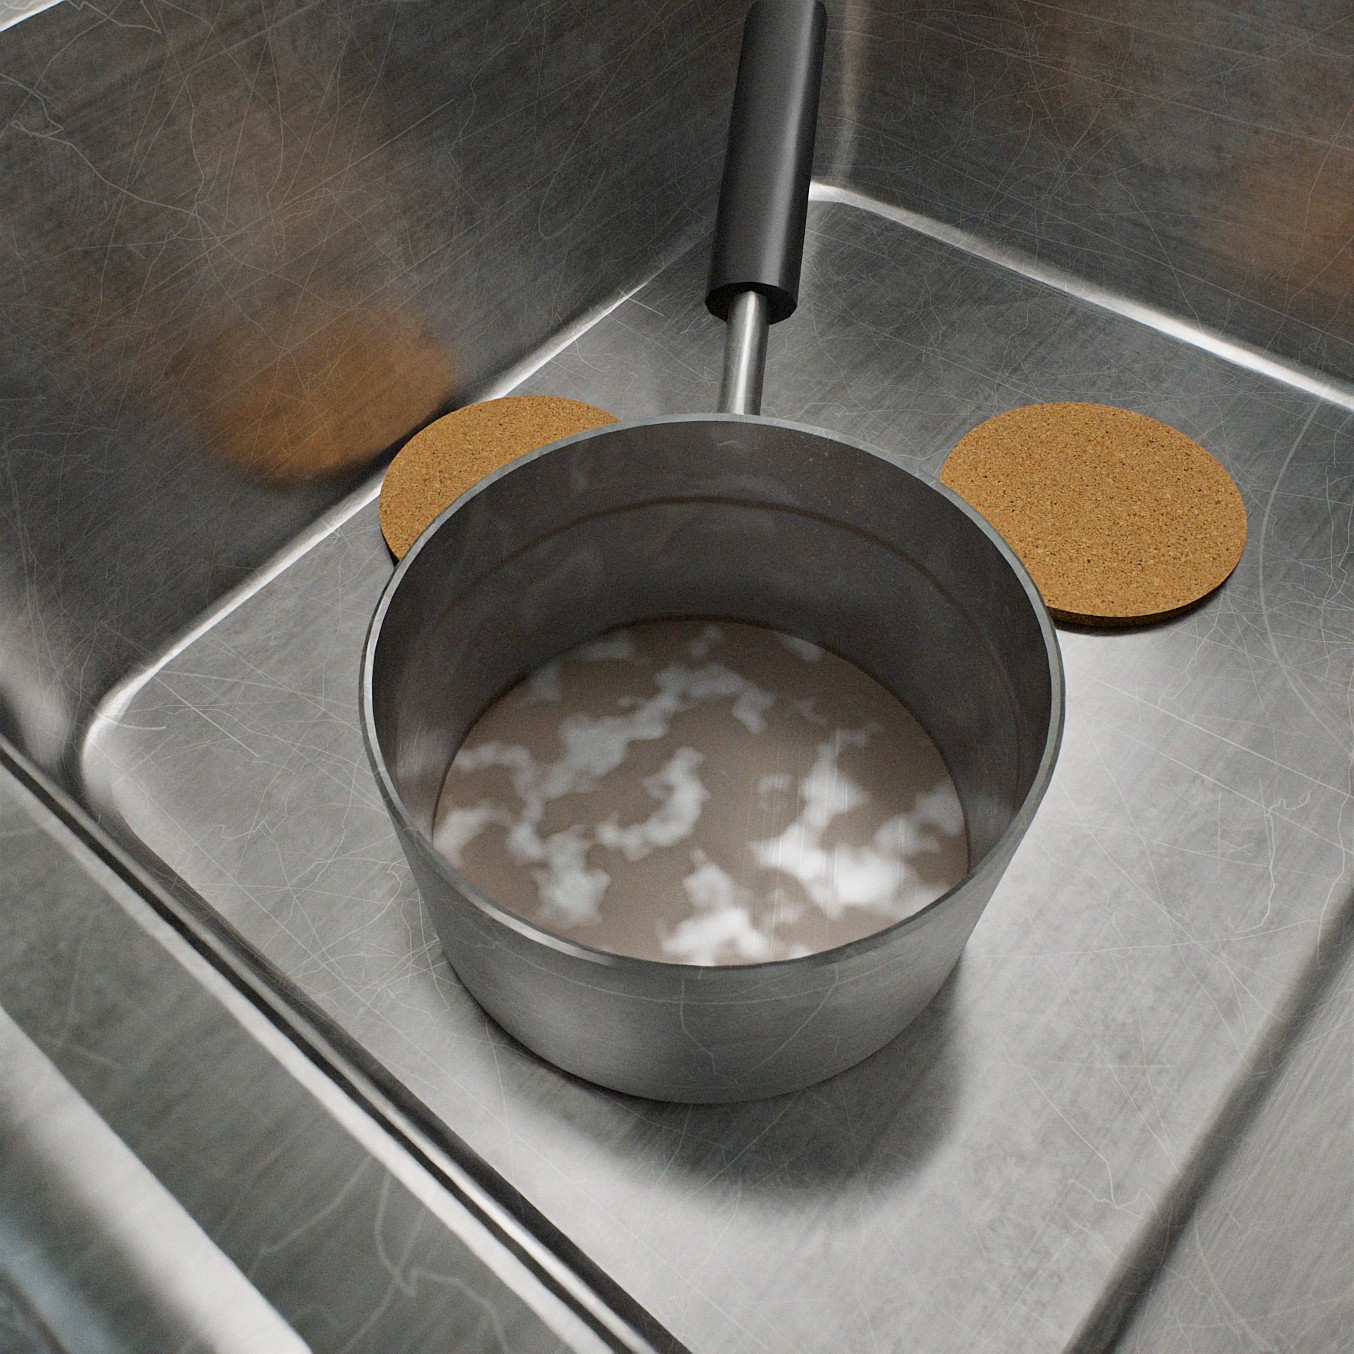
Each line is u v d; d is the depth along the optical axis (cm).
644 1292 27.0
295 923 32.6
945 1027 30.0
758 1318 26.6
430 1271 11.2
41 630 34.1
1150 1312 24.6
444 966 31.6
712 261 32.4
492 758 34.6
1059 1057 29.4
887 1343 26.2
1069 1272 26.7
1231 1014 29.7
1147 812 32.9
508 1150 28.9
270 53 30.9
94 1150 12.0
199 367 34.0
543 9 37.0
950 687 31.8
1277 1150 24.3
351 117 33.7
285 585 39.4
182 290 32.4
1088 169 42.5
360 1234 11.4
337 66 32.5
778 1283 26.9
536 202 41.0
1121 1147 28.1
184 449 35.0
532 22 36.9
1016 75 42.1
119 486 34.0
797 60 34.6
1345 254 38.7
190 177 30.9
